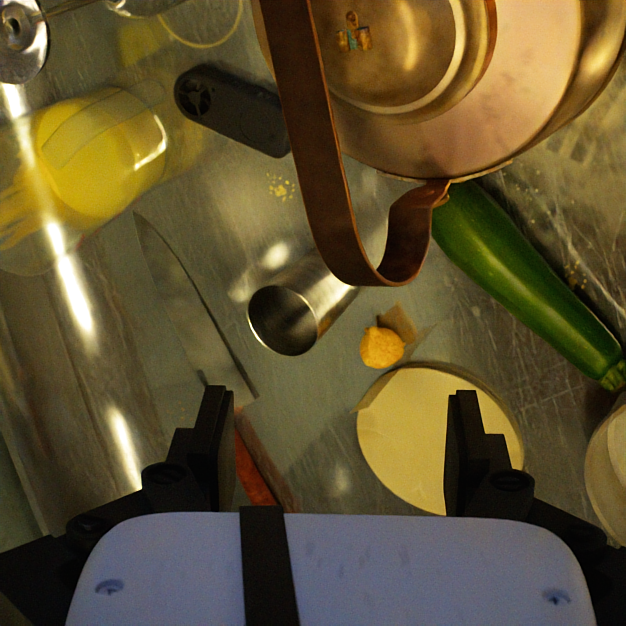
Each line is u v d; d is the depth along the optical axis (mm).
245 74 840
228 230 916
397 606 193
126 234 971
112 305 1019
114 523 247
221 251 929
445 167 628
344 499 991
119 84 901
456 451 269
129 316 1015
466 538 218
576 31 557
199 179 906
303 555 210
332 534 219
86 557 240
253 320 843
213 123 851
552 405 844
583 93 601
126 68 890
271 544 212
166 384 1032
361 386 924
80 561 239
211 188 905
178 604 195
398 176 648
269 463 1015
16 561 235
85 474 1098
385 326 885
